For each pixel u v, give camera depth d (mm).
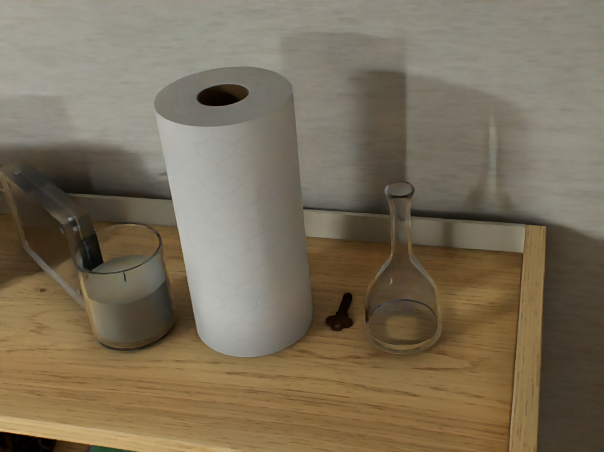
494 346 763
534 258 814
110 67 904
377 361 759
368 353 769
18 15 898
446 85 821
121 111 931
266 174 686
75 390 761
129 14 865
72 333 827
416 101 838
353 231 913
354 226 910
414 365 751
